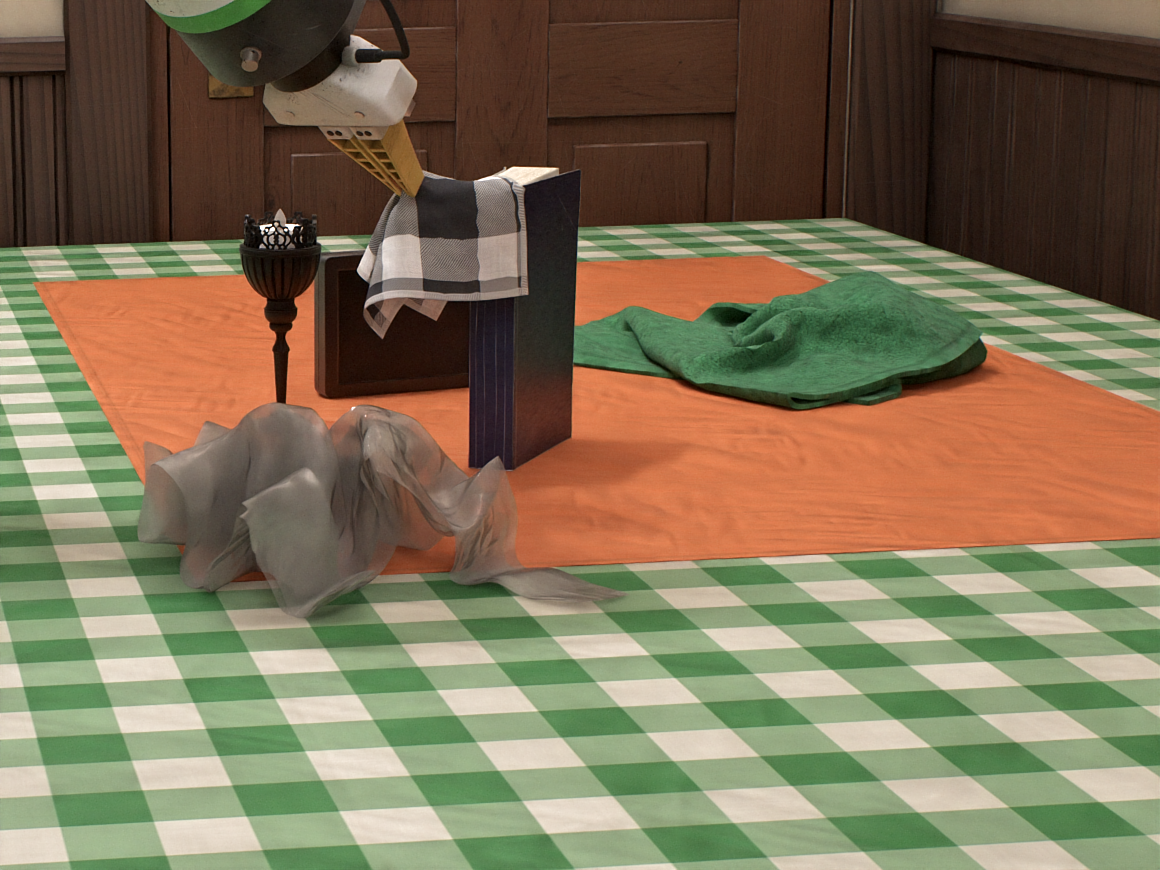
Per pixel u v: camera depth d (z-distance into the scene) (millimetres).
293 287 1755
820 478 1619
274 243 1745
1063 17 2560
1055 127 2565
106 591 1403
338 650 1288
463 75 2819
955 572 1403
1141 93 2391
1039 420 1771
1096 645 1269
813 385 1852
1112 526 1489
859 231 2689
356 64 1501
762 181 2872
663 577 1406
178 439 1771
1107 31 2471
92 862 1019
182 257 2612
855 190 2863
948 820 1043
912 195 2870
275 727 1174
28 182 2789
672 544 1471
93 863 1018
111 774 1118
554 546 1472
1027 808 1054
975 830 1032
